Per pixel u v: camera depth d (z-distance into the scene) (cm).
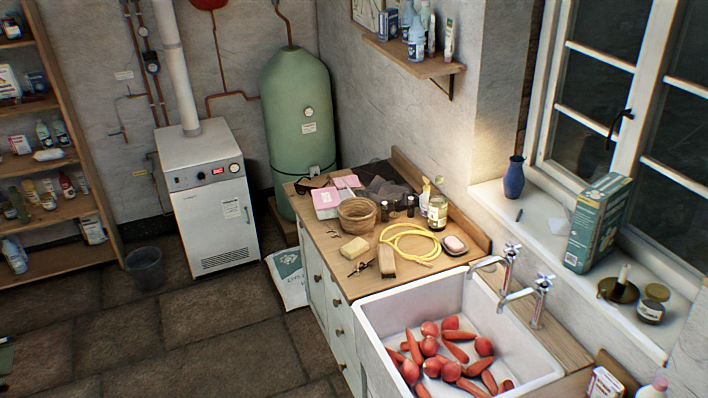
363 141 332.7
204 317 325.5
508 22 192.0
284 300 328.8
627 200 175.4
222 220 333.8
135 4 307.7
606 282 174.0
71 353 306.6
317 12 354.0
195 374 290.8
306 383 283.5
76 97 326.5
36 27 276.0
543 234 196.5
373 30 275.0
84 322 326.1
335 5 319.8
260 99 372.4
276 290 342.9
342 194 263.7
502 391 189.3
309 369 290.7
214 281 351.9
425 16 209.5
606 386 154.9
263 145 391.1
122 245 379.9
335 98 363.6
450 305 224.1
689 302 165.9
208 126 347.4
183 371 292.7
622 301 166.8
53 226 361.3
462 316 227.1
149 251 350.4
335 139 388.0
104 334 317.4
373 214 232.3
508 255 196.2
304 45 365.0
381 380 189.3
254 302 334.3
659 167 168.6
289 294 328.4
